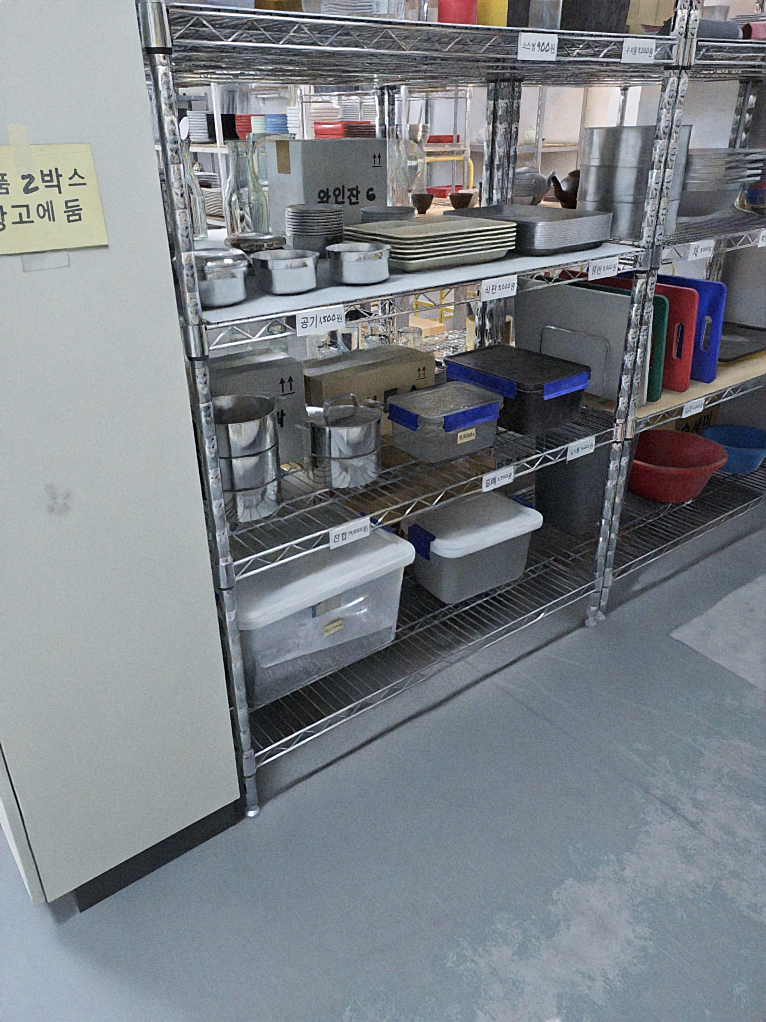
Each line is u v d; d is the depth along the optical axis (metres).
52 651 1.062
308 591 1.423
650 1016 1.122
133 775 1.226
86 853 1.225
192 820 1.341
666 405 1.815
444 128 6.615
